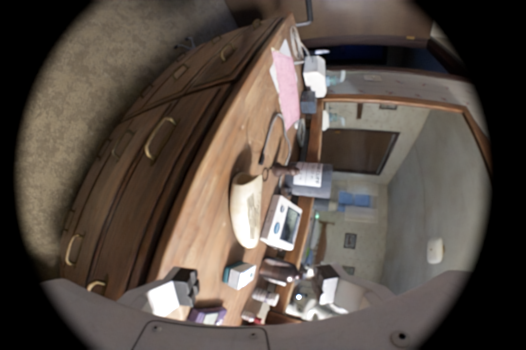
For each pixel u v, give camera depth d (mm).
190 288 72
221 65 359
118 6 441
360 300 56
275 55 364
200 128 246
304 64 655
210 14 1035
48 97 330
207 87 337
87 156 541
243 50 368
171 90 423
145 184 227
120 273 162
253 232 250
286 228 399
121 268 165
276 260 396
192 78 408
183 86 390
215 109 265
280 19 509
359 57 3268
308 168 477
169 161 226
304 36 1318
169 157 232
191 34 938
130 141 361
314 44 1396
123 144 382
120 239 193
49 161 381
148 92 591
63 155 437
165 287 65
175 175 214
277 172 389
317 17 1083
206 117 256
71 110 436
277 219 387
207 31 1064
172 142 250
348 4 857
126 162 306
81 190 432
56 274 366
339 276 70
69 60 360
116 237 200
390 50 1940
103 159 430
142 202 208
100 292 160
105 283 162
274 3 1063
